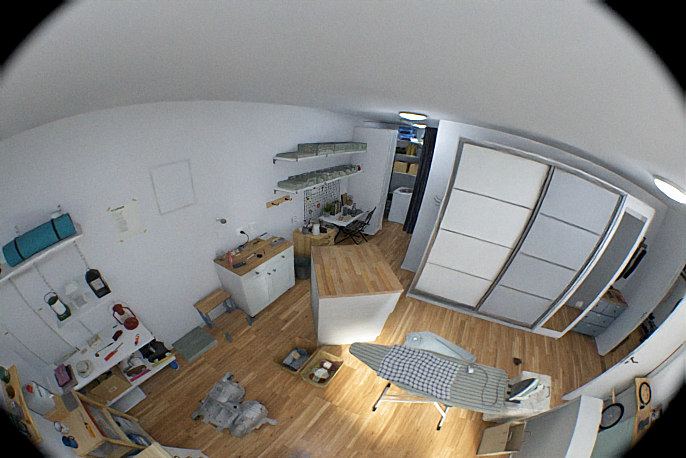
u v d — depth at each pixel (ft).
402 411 4.653
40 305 2.036
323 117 8.684
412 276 10.720
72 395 1.472
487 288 7.471
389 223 16.385
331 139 9.892
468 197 6.439
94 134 2.505
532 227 5.596
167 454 1.529
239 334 6.997
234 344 6.572
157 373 4.817
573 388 3.764
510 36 0.616
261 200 7.730
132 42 0.649
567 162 5.274
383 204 13.527
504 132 6.110
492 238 6.605
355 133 11.237
